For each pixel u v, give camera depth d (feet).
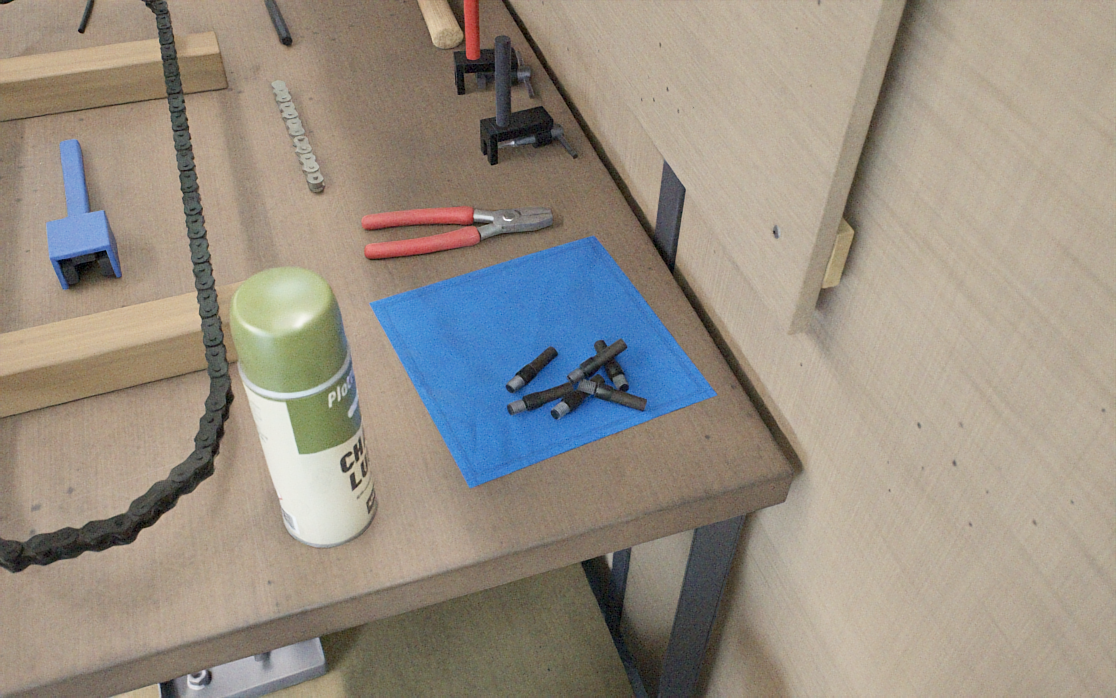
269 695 4.147
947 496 1.992
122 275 2.847
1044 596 1.779
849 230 2.033
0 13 3.820
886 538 2.250
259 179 3.171
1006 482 1.810
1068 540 1.689
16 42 3.681
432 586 2.253
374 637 4.341
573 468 2.433
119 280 2.832
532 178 3.224
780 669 2.999
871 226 2.036
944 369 1.910
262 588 2.182
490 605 4.466
